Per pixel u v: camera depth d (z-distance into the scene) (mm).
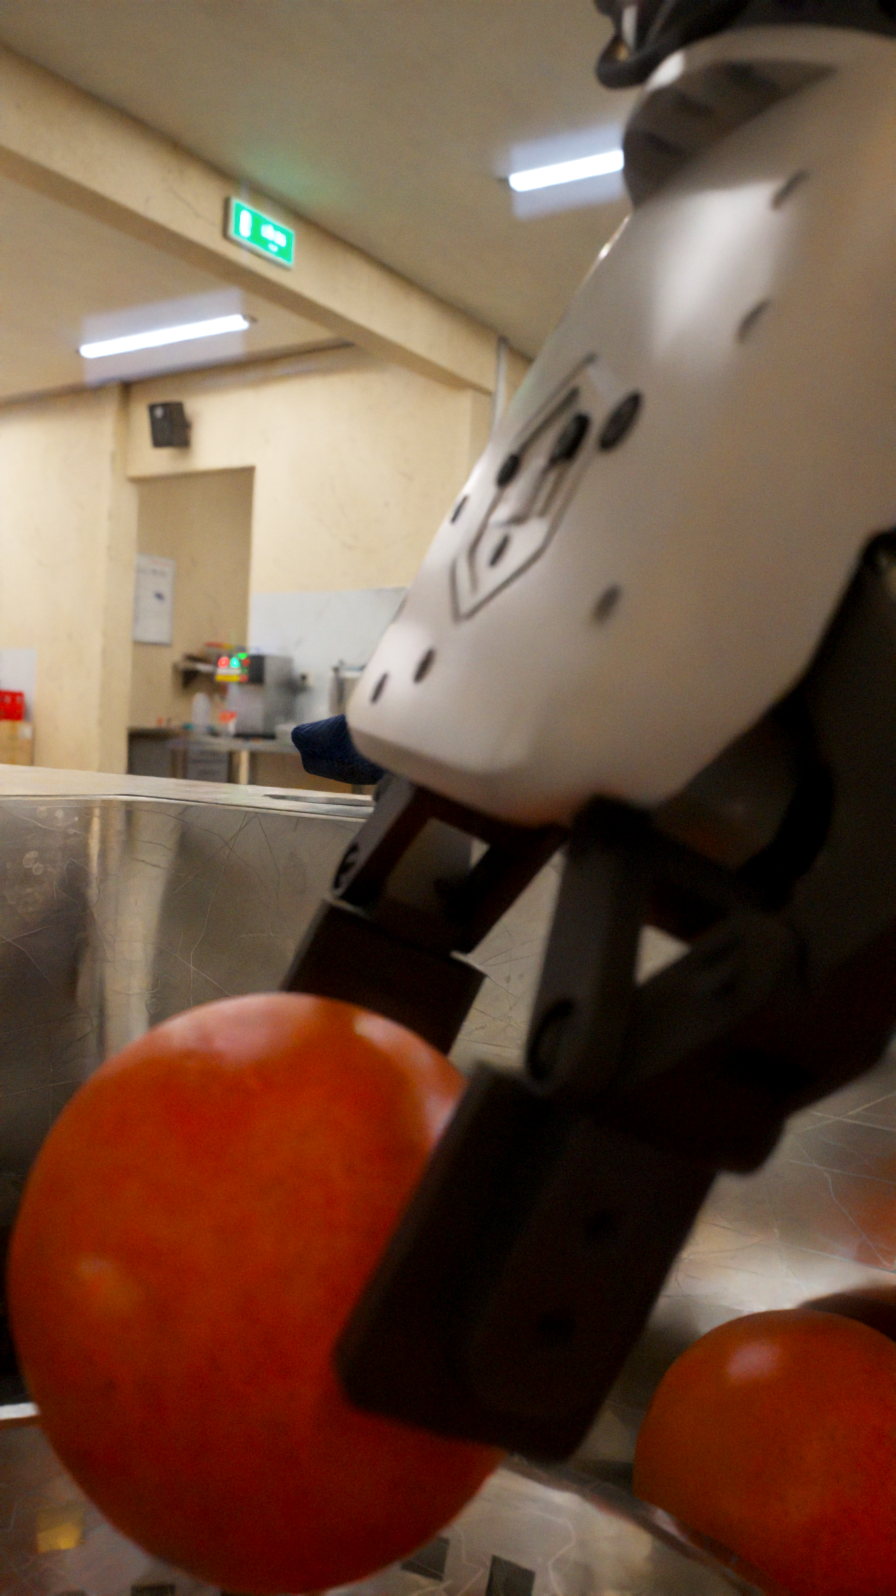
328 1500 142
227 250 4456
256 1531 142
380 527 6265
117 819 425
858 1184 299
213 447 6888
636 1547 248
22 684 7797
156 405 6792
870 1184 297
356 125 4033
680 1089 122
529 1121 134
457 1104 136
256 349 6251
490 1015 356
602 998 127
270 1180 145
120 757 7423
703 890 138
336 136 4116
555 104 3826
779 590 126
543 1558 258
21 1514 268
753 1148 132
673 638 124
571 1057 124
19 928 403
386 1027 174
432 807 206
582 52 3519
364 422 6314
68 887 418
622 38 205
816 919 112
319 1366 139
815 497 127
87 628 7466
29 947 407
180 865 423
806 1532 235
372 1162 150
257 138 4157
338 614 6411
